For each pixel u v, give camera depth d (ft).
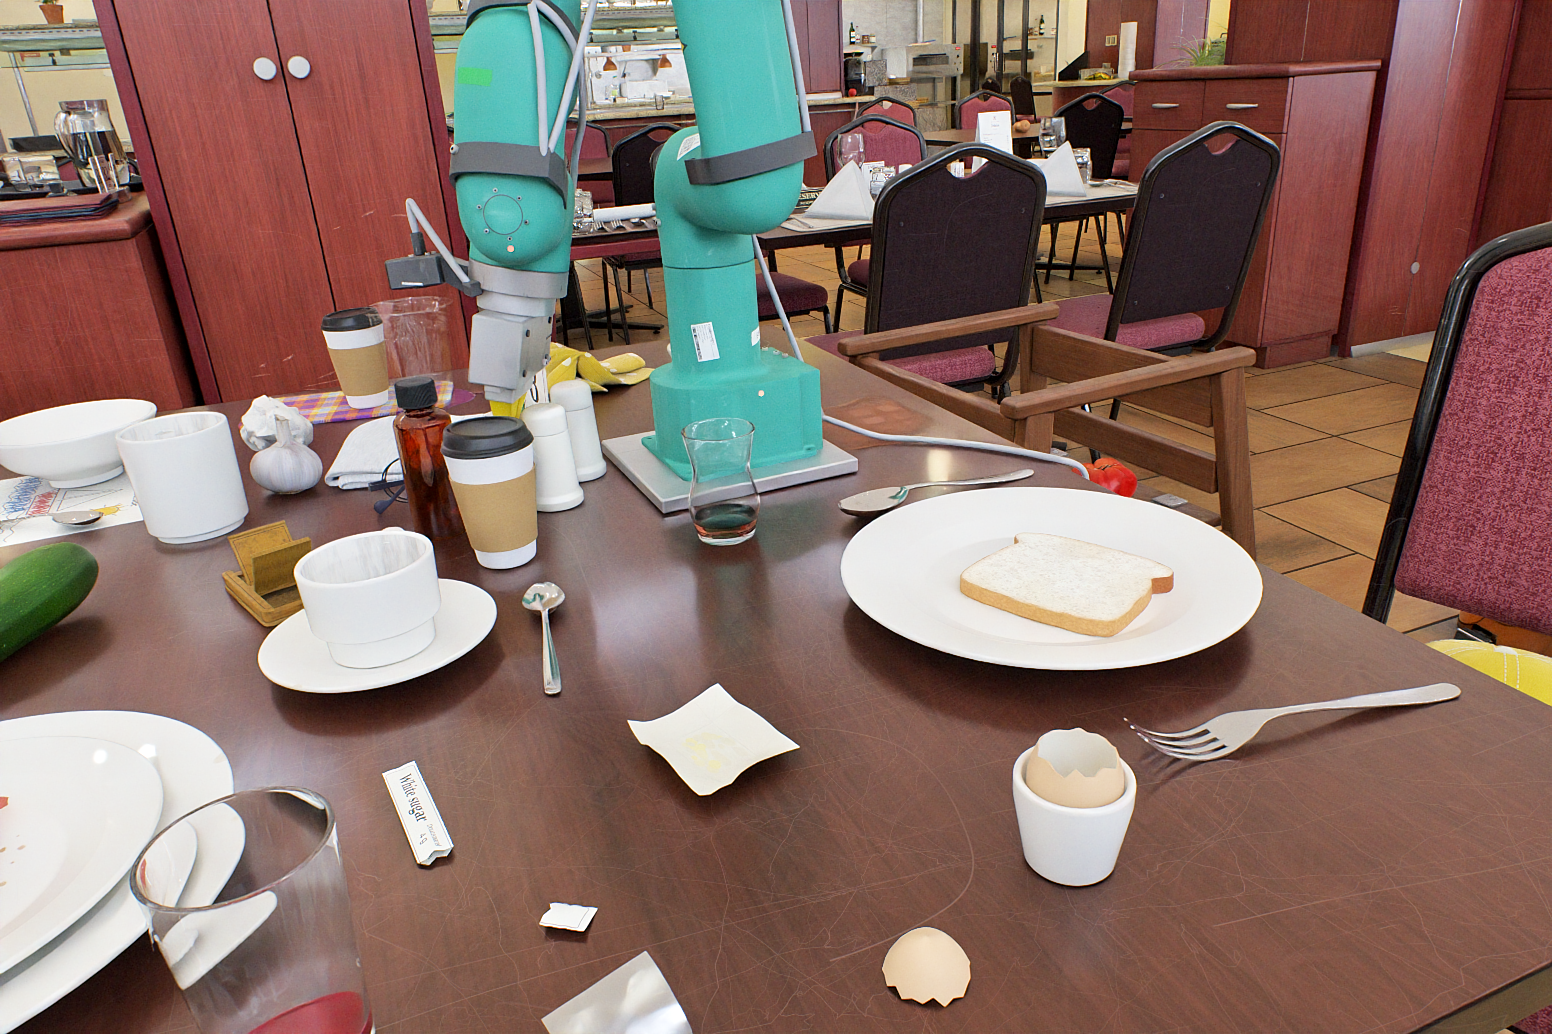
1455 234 12.901
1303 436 10.356
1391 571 3.900
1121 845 1.496
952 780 1.732
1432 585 3.753
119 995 1.404
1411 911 1.419
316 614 2.069
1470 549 3.652
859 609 2.301
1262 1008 1.289
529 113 2.381
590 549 2.676
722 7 2.339
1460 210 12.793
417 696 2.064
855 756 1.807
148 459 2.736
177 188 6.952
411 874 1.592
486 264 2.641
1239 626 1.992
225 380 7.453
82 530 2.985
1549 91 11.994
